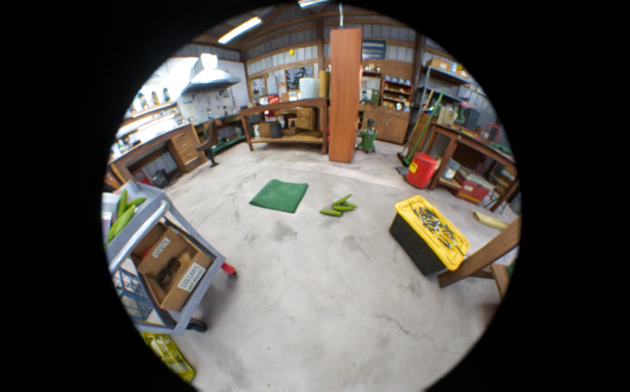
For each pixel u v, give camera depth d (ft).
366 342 1.327
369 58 5.835
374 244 2.610
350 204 3.374
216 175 5.589
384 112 7.642
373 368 1.018
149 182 4.424
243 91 9.749
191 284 1.345
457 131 2.236
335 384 0.916
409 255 2.278
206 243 1.467
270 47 6.712
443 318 1.269
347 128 4.556
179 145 5.306
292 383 0.939
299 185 4.294
